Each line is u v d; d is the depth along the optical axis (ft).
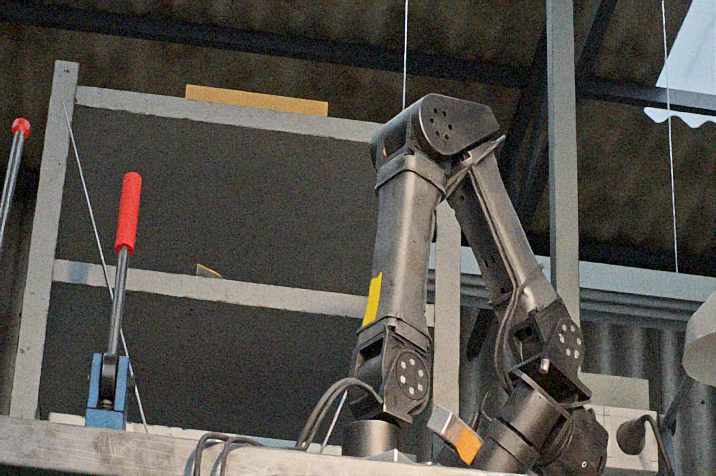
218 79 25.240
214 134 7.811
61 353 7.842
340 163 7.961
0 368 26.448
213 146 7.892
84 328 7.626
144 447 4.782
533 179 23.159
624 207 27.650
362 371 5.481
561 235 7.506
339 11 23.728
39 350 7.127
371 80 25.090
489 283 6.069
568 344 5.993
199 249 8.667
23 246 27.285
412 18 23.845
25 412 7.001
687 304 18.283
